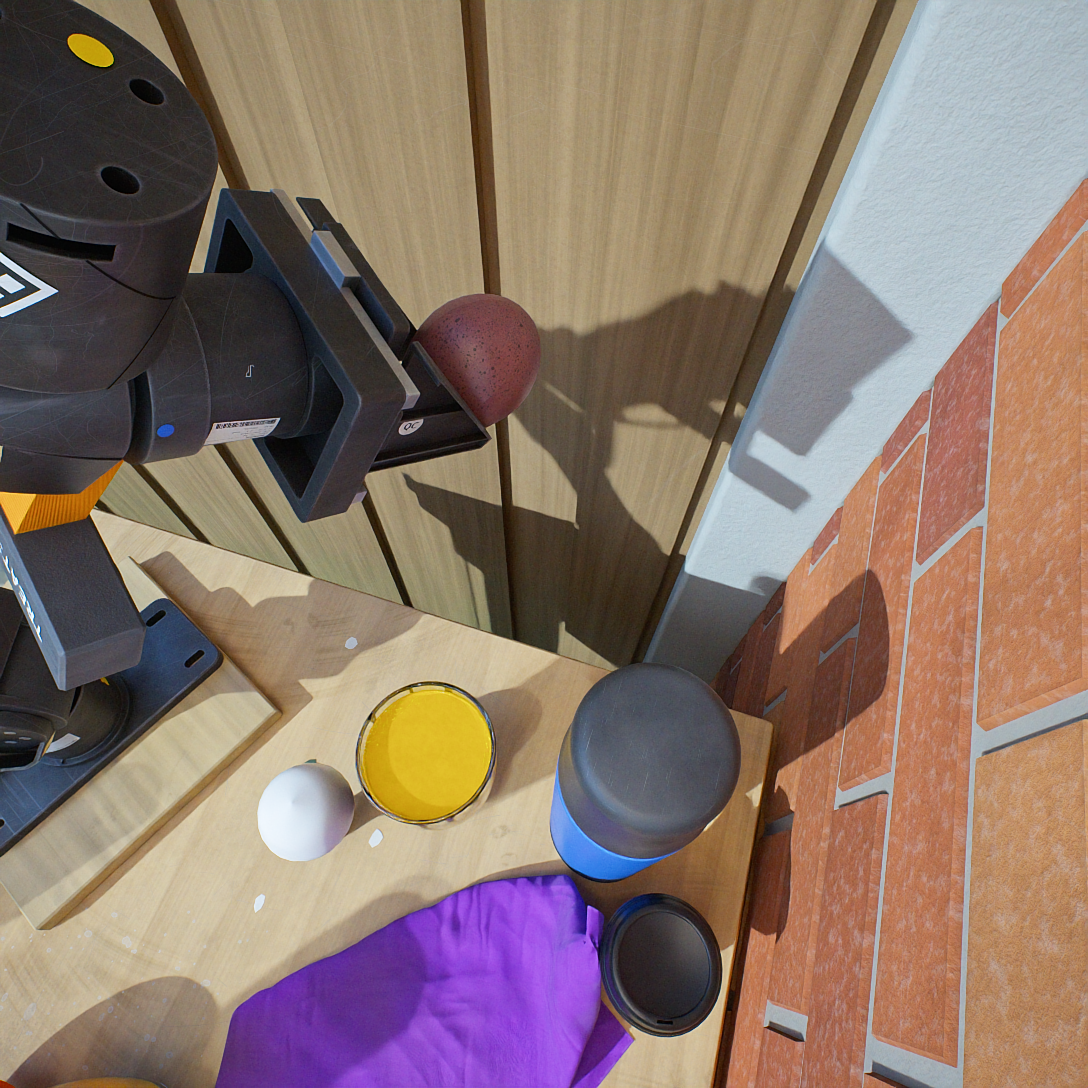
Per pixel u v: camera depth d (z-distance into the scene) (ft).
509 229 1.699
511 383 1.103
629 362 1.895
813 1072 1.137
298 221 0.882
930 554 1.293
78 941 1.607
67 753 1.646
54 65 0.494
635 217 1.523
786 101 1.243
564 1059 1.409
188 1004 1.556
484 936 1.575
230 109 1.668
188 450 0.785
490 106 1.457
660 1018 1.248
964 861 0.910
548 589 3.432
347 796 1.492
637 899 1.363
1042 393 1.040
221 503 3.723
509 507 2.859
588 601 3.310
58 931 1.616
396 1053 1.496
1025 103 1.064
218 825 1.714
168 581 1.997
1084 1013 0.643
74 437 0.687
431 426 1.039
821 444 1.799
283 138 1.688
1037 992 0.705
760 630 2.617
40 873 1.616
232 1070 1.501
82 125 0.487
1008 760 0.856
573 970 1.353
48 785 1.668
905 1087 0.898
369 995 1.535
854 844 1.222
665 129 1.347
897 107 1.119
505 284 1.850
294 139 1.680
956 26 1.013
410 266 1.852
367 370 0.796
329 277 0.851
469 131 1.477
